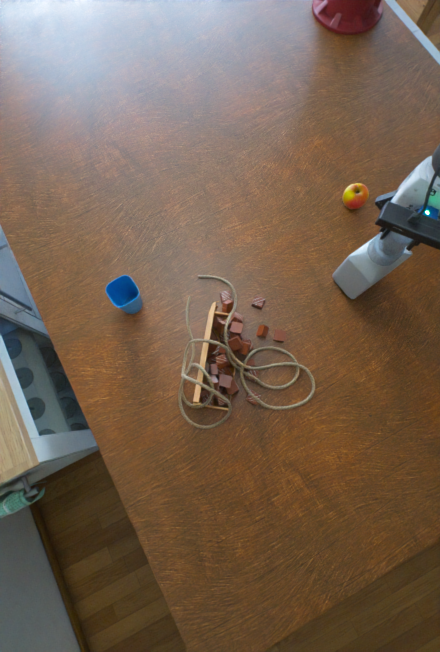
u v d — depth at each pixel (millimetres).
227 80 1005
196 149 954
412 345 827
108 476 1475
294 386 808
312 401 800
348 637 1337
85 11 1068
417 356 821
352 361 820
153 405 802
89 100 994
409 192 527
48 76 1014
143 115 981
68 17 1063
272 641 697
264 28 1046
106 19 1060
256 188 925
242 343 785
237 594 716
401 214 523
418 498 753
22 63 1026
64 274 876
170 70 1015
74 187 931
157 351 830
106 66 1020
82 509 1448
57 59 1028
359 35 1036
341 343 830
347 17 1020
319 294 858
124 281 790
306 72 1008
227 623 704
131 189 928
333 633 1341
